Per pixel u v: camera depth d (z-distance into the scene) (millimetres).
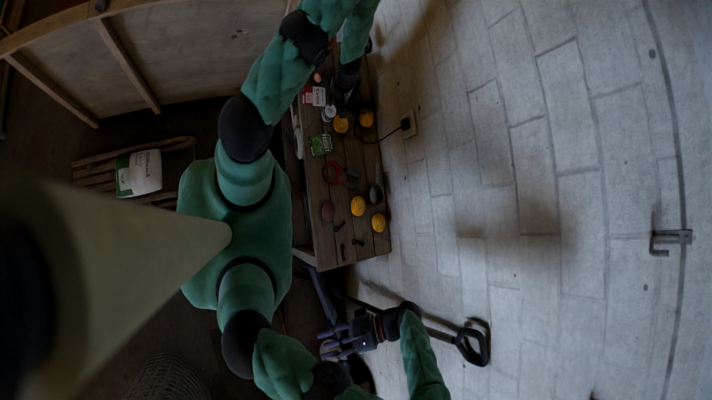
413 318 588
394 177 1169
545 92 483
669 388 206
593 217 407
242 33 1111
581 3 343
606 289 378
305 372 389
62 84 795
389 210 1242
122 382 1269
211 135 1644
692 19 129
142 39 868
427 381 416
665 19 182
